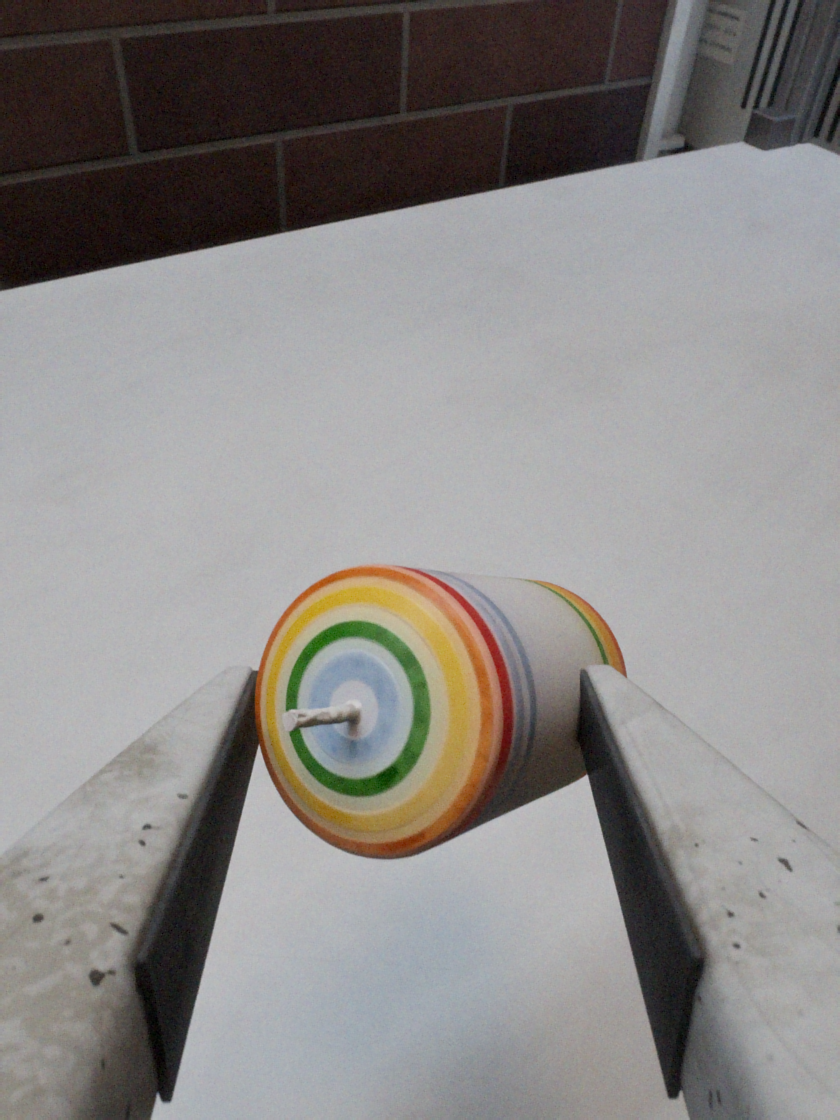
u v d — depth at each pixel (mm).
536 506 386
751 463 419
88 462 390
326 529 367
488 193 645
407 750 110
